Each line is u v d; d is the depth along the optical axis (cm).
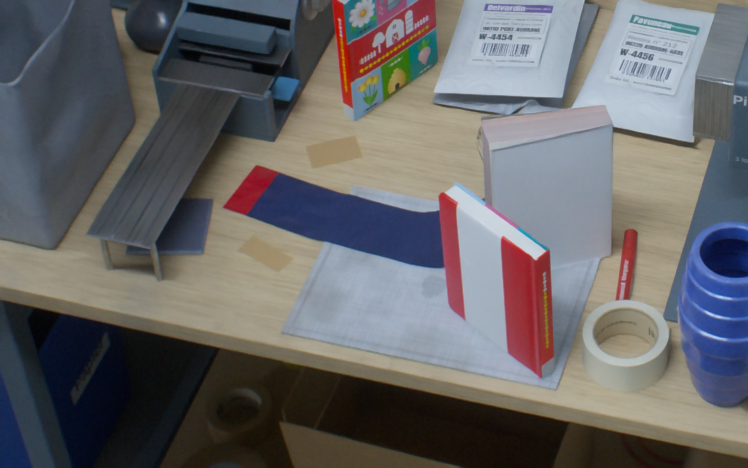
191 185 247.7
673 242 240.6
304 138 254.8
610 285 234.9
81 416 312.0
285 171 249.9
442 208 219.3
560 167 225.1
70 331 300.5
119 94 249.4
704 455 284.1
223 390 306.6
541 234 231.6
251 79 251.2
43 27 249.7
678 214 244.4
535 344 219.8
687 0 271.0
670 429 218.4
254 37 252.5
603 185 229.6
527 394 221.7
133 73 264.6
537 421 301.2
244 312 231.0
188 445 304.1
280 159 251.6
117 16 274.2
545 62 258.5
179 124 244.5
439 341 227.3
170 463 301.3
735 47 227.3
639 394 221.8
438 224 241.9
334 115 258.3
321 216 243.2
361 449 269.9
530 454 303.1
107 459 323.4
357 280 234.7
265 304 232.0
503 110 257.4
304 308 231.1
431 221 242.3
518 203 226.9
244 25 254.4
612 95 254.1
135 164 239.1
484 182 230.2
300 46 257.7
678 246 240.1
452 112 258.9
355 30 248.1
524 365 224.0
